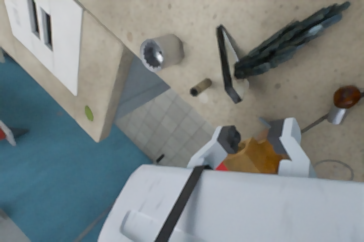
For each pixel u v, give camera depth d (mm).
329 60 205
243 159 176
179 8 265
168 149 1827
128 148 2033
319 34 199
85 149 1813
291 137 108
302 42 182
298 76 227
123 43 361
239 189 95
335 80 210
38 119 1772
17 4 477
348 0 178
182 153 1744
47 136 1722
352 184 69
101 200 1627
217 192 102
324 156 255
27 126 1694
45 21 465
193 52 285
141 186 149
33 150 1607
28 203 1399
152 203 127
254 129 292
